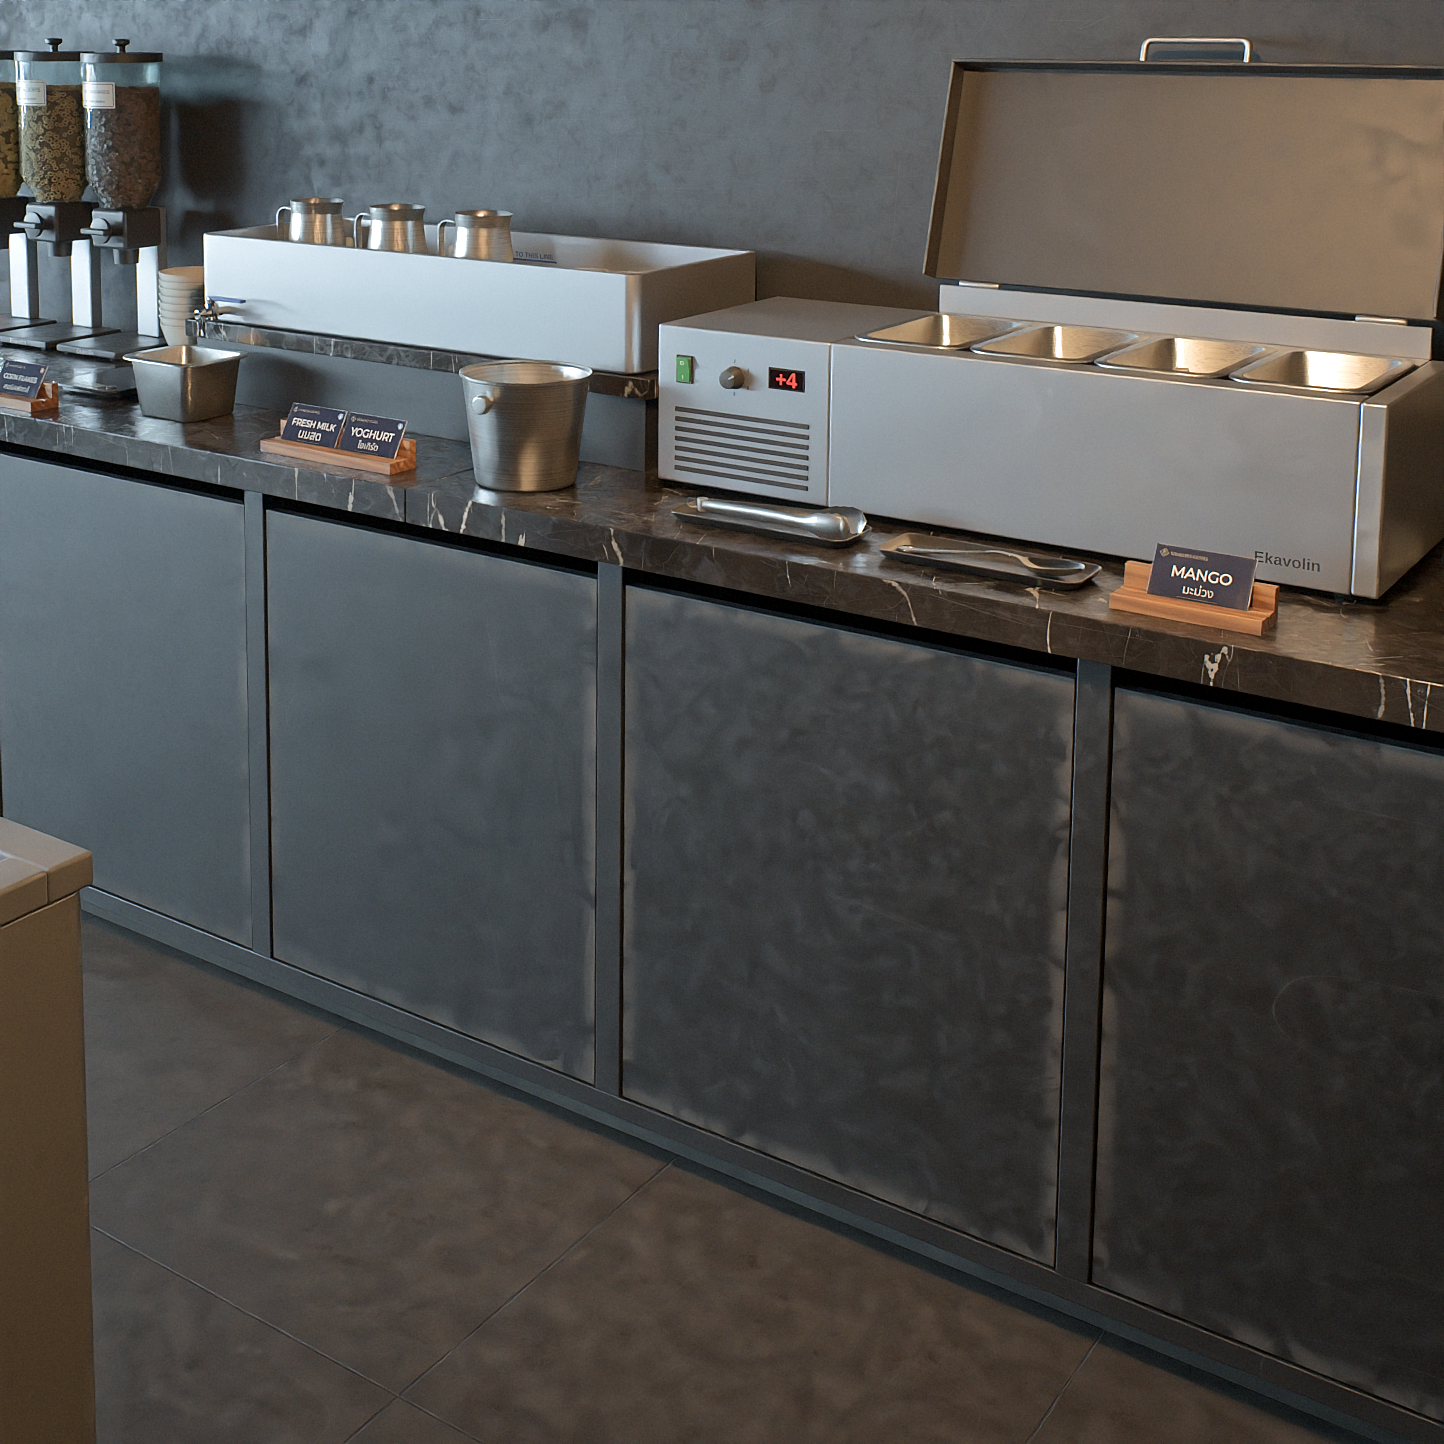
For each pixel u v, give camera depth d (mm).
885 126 3021
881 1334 2353
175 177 3988
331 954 3017
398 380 3157
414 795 2879
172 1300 2417
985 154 2843
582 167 3374
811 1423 2205
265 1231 2553
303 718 3003
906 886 2398
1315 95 2583
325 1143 2751
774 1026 2536
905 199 3013
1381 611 2209
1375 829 2055
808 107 3098
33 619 3378
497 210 3278
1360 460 2206
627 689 2625
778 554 2444
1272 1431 2191
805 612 3052
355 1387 2264
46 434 3255
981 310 2819
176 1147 2742
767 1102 2555
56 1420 1648
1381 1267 2096
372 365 3188
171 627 3165
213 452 3018
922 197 2996
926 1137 2417
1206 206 2644
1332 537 2233
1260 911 2137
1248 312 2592
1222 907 2162
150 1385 2268
